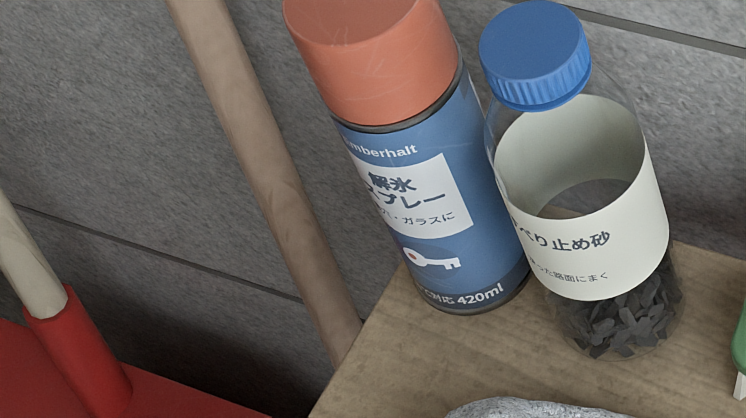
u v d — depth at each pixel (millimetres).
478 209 802
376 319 866
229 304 1375
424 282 845
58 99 1191
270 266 1271
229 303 1373
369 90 719
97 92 1153
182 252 1326
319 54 704
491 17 869
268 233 1222
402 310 867
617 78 864
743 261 856
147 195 1263
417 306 867
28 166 1320
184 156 1176
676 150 895
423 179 769
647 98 867
